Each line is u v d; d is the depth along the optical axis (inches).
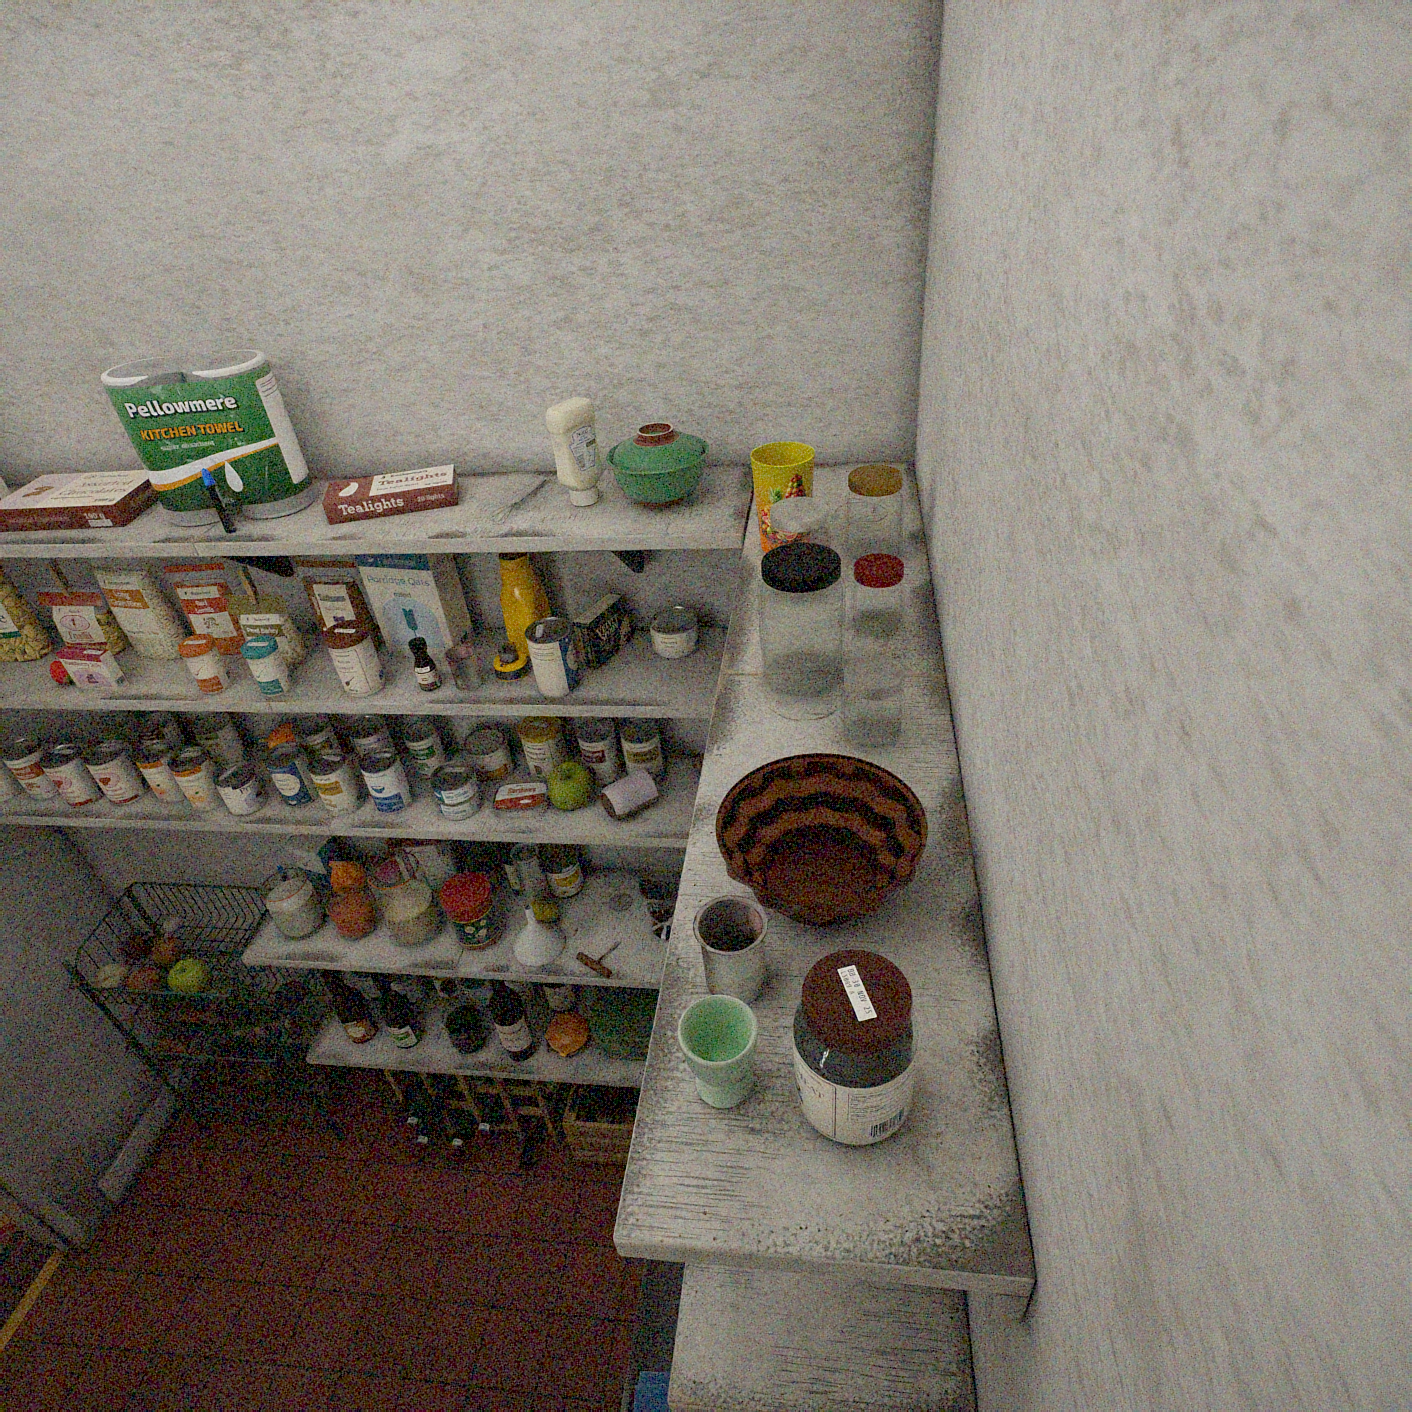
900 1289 29.49
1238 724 9.90
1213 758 10.55
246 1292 85.30
